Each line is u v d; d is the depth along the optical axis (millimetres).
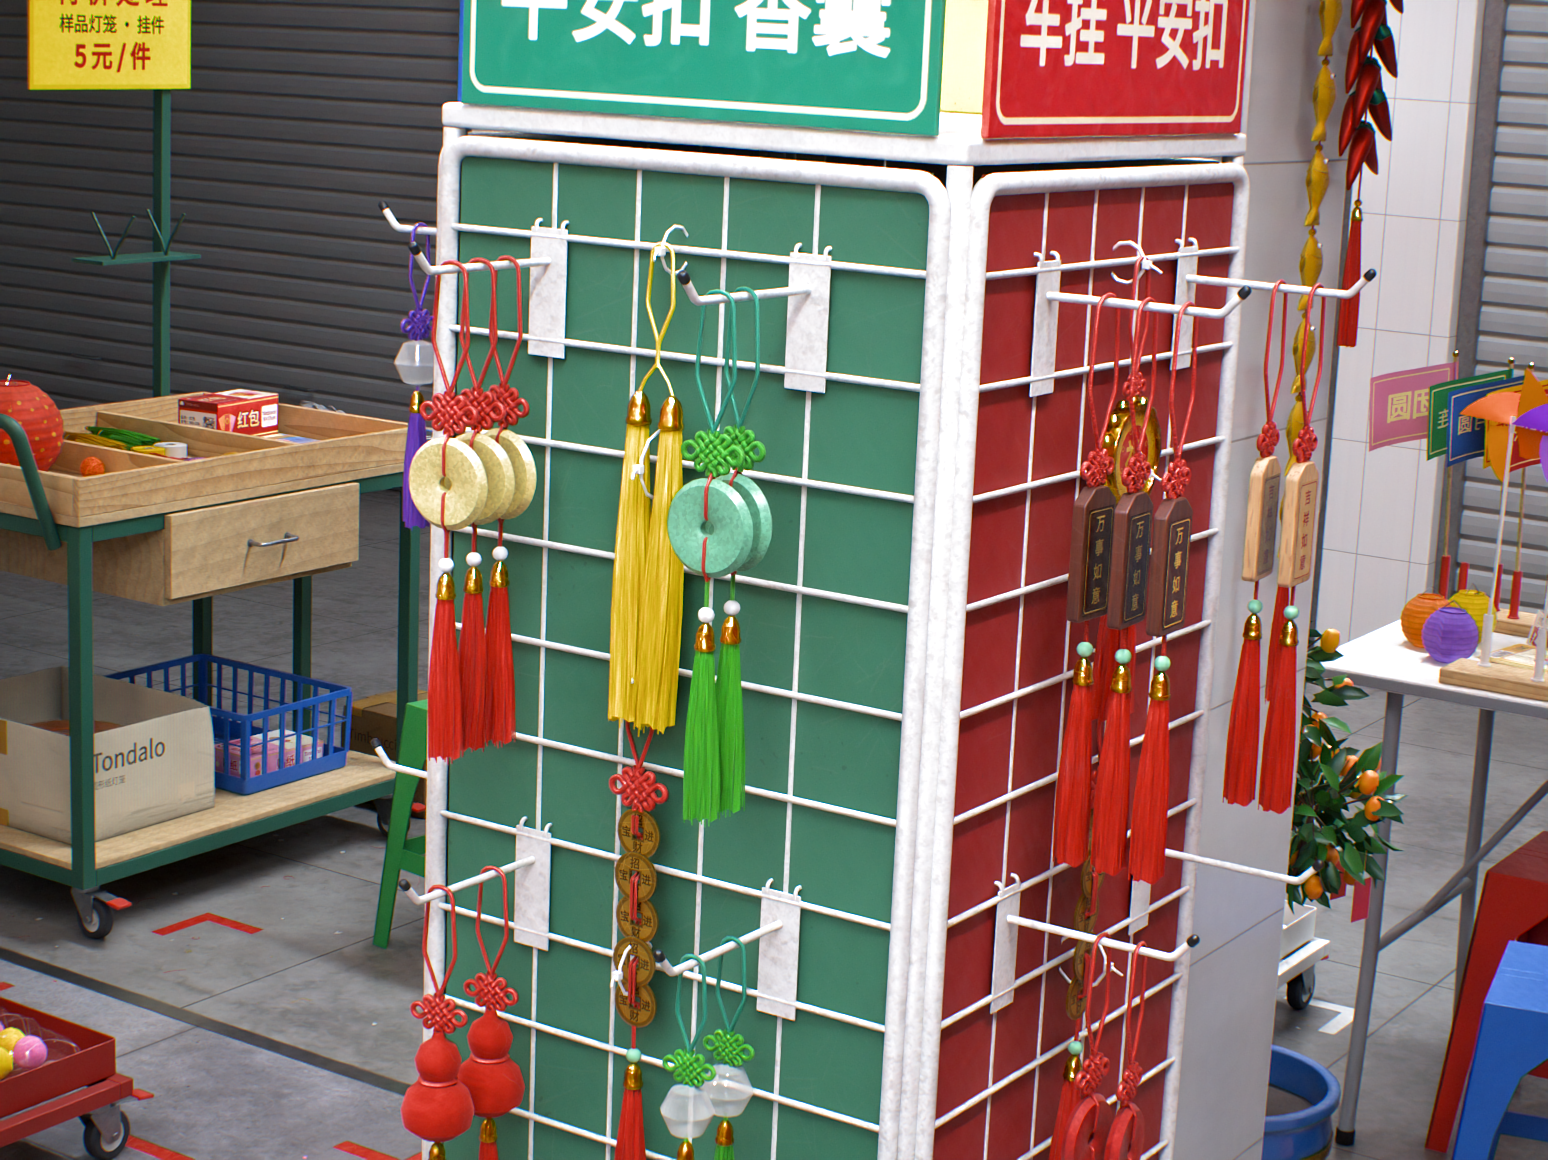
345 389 9269
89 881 4687
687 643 1298
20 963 4598
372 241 9116
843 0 1196
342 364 9259
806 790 1272
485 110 1319
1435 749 6432
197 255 5385
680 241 1265
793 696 1263
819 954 1282
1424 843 5669
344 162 9119
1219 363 1430
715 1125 1333
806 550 1252
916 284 1198
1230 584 3004
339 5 9037
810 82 1212
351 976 4622
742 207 1243
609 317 1295
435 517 1270
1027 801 1318
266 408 5366
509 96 1307
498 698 1317
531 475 1287
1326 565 7275
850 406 1227
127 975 4572
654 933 1316
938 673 1227
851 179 1202
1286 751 1374
